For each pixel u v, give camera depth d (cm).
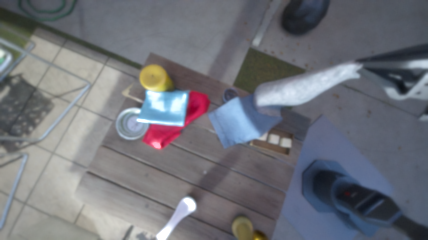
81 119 99.0
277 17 115.2
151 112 36.6
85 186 36.5
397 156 103.9
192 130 39.4
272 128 39.9
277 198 37.8
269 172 38.7
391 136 105.7
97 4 110.8
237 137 39.0
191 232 36.0
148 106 36.4
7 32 105.3
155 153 38.2
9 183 92.0
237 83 106.7
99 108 100.4
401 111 108.6
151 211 36.3
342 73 20.8
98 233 90.2
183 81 41.1
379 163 102.7
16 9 107.9
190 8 113.4
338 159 52.0
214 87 41.2
